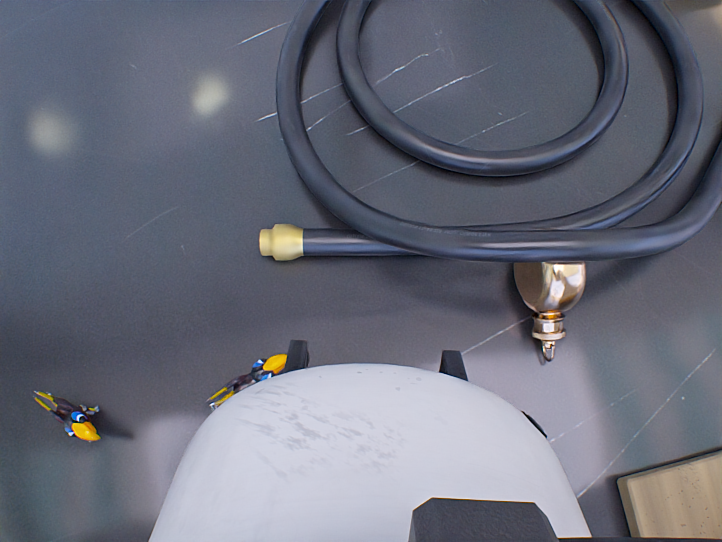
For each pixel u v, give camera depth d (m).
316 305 0.302
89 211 0.325
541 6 0.366
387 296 0.302
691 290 0.297
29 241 0.320
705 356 0.285
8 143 0.344
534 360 0.288
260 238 0.296
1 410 0.288
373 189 0.323
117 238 0.319
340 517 0.064
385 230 0.269
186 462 0.087
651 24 0.359
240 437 0.083
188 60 0.360
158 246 0.316
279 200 0.323
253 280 0.307
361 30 0.362
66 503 0.271
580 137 0.313
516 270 0.283
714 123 0.332
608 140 0.329
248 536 0.064
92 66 0.362
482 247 0.246
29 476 0.276
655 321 0.292
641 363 0.285
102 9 0.379
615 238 0.241
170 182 0.330
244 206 0.323
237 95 0.348
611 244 0.240
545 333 0.274
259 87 0.350
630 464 0.269
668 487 0.251
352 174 0.327
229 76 0.354
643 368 0.284
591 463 0.270
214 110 0.345
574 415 0.278
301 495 0.068
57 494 0.273
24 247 0.319
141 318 0.302
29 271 0.314
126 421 0.284
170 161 0.334
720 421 0.273
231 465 0.077
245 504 0.069
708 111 0.335
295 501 0.067
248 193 0.325
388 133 0.322
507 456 0.080
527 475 0.079
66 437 0.282
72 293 0.309
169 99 0.350
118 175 0.333
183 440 0.280
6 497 0.273
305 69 0.353
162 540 0.071
